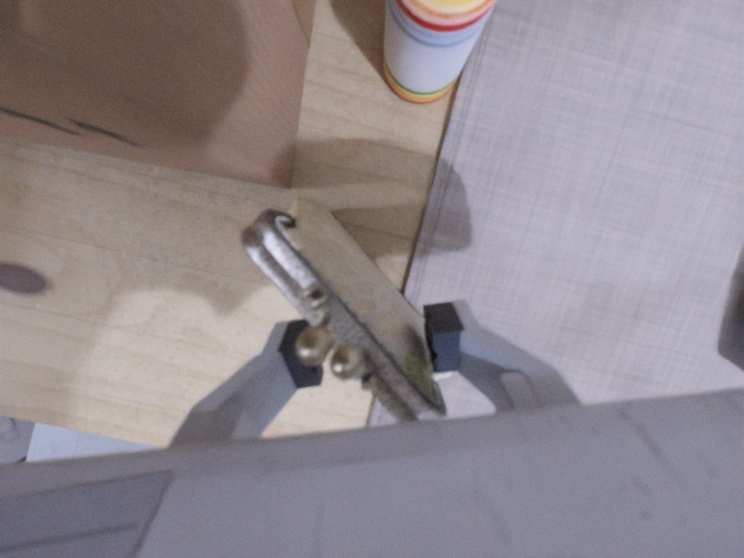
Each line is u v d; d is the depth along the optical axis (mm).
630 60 137
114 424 167
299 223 90
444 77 120
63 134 103
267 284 156
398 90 135
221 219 150
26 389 163
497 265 151
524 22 134
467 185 145
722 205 148
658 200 147
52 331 158
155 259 153
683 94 139
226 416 62
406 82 126
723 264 152
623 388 162
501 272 152
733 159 144
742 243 151
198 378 163
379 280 105
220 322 159
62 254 152
